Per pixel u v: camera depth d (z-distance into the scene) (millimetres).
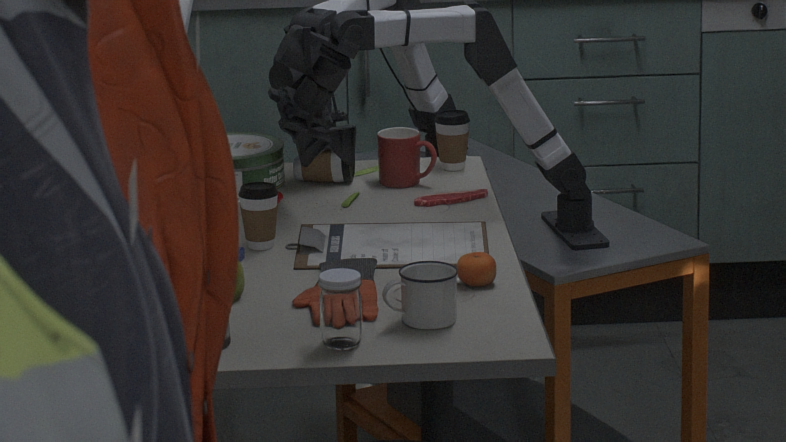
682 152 4813
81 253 1280
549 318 3413
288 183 3705
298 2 4668
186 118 1816
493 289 3121
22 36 1292
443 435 3396
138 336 1296
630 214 3699
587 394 4561
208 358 1884
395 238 3361
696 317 3540
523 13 4718
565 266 3430
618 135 4798
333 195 3624
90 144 1321
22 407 907
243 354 2886
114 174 1359
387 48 4728
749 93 4783
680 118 4792
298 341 2930
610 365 4725
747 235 4869
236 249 1873
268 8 4695
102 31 1754
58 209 1275
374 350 2887
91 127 1345
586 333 4929
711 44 4751
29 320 922
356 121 4768
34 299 925
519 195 3832
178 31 1792
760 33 4748
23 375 913
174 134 1792
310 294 3093
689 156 4816
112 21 1756
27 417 907
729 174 4830
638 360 4750
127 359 1292
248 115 4756
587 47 4743
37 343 925
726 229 4864
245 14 4697
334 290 2857
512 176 3955
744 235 4869
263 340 2938
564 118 4783
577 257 3474
